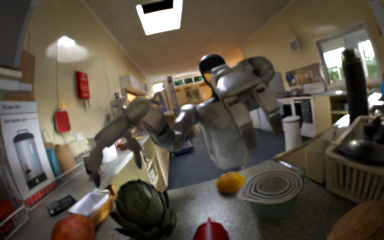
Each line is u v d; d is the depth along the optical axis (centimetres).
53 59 79.7
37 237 12.1
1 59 9.6
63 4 75.0
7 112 23.1
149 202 20.1
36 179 33.7
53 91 81.7
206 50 480.1
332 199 15.0
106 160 83.4
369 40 57.6
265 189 22.4
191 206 30.1
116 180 133.7
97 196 32.4
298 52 241.0
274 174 22.9
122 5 161.7
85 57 139.2
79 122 116.7
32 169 33.2
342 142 18.7
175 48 407.9
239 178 32.1
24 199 22.2
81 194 41.1
